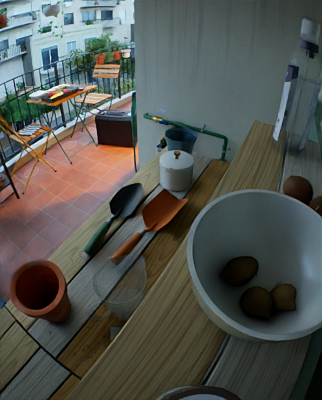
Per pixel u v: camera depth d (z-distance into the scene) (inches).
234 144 48.26
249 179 11.78
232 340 5.93
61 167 91.53
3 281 51.74
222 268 7.52
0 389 10.36
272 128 16.87
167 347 5.87
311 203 8.87
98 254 22.89
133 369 5.29
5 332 15.21
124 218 26.61
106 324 17.42
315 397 4.34
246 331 4.12
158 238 24.60
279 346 5.53
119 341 5.97
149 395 4.65
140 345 5.90
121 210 27.17
